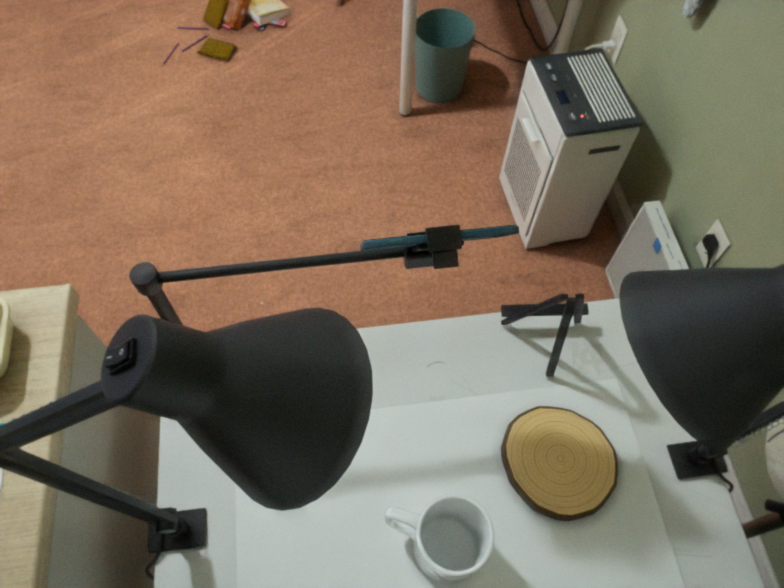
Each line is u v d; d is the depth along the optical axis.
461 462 0.803
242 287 1.781
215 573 0.738
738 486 1.446
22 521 0.610
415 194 1.952
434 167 2.006
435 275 1.810
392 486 0.787
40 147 2.022
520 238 1.877
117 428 0.839
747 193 1.311
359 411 0.406
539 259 1.842
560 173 1.567
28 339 0.705
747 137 1.292
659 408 0.846
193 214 1.902
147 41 2.275
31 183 1.950
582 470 0.783
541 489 0.771
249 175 1.978
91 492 0.562
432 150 2.041
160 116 2.096
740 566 0.750
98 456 0.766
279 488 0.408
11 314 0.720
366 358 0.423
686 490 0.793
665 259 1.488
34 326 0.713
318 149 2.035
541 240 1.824
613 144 1.511
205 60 2.230
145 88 2.158
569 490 0.770
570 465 0.785
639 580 0.738
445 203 1.937
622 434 0.824
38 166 1.984
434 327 0.900
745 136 1.297
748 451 1.403
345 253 0.680
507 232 0.609
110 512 0.783
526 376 0.865
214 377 0.370
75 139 2.041
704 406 0.419
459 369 0.869
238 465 0.398
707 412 0.420
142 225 1.879
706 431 0.427
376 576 0.736
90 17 2.336
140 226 1.877
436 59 1.970
